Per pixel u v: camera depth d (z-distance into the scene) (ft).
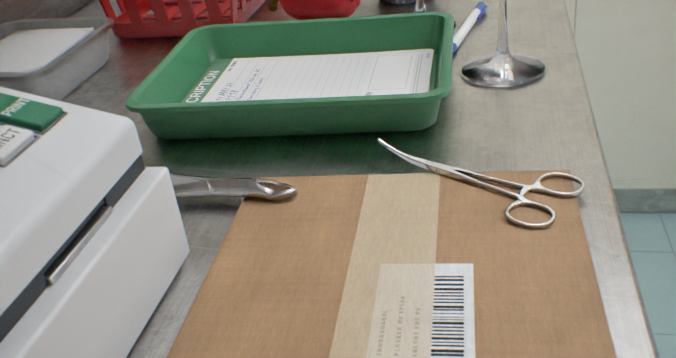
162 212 1.321
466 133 1.774
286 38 2.301
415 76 2.052
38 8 2.794
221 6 2.861
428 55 2.180
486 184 1.510
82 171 1.151
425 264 1.319
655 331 5.246
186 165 1.778
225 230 1.511
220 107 1.786
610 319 1.176
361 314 1.220
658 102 5.964
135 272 1.224
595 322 1.151
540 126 1.766
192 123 1.854
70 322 1.043
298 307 1.252
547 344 1.120
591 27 5.738
